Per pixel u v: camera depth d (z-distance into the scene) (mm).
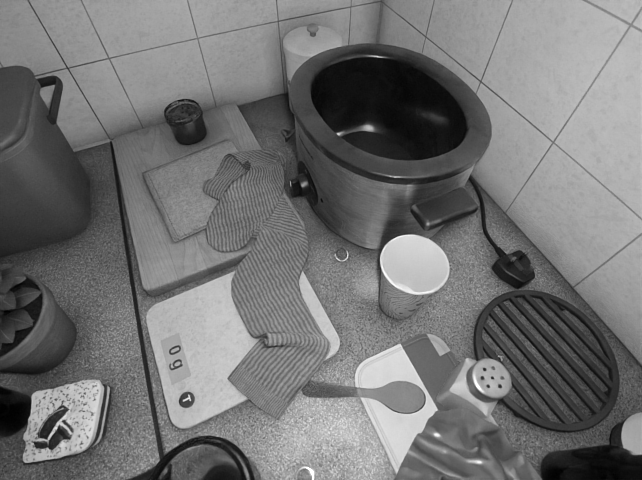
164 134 669
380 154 599
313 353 432
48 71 558
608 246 436
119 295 504
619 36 347
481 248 549
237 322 463
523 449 395
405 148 605
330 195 482
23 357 377
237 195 540
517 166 530
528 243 554
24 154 429
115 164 672
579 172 440
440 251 419
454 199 434
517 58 466
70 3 503
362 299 501
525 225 554
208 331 456
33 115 448
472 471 348
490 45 499
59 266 531
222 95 719
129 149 646
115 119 664
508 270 501
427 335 468
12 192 452
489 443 372
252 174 547
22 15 490
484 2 482
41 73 556
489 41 498
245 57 677
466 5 512
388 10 688
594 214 440
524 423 410
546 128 463
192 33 605
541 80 445
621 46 349
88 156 668
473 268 529
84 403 384
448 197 436
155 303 498
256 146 649
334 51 540
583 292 494
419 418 411
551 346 462
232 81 704
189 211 550
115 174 647
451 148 502
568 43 398
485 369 386
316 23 682
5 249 526
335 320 484
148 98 660
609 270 446
